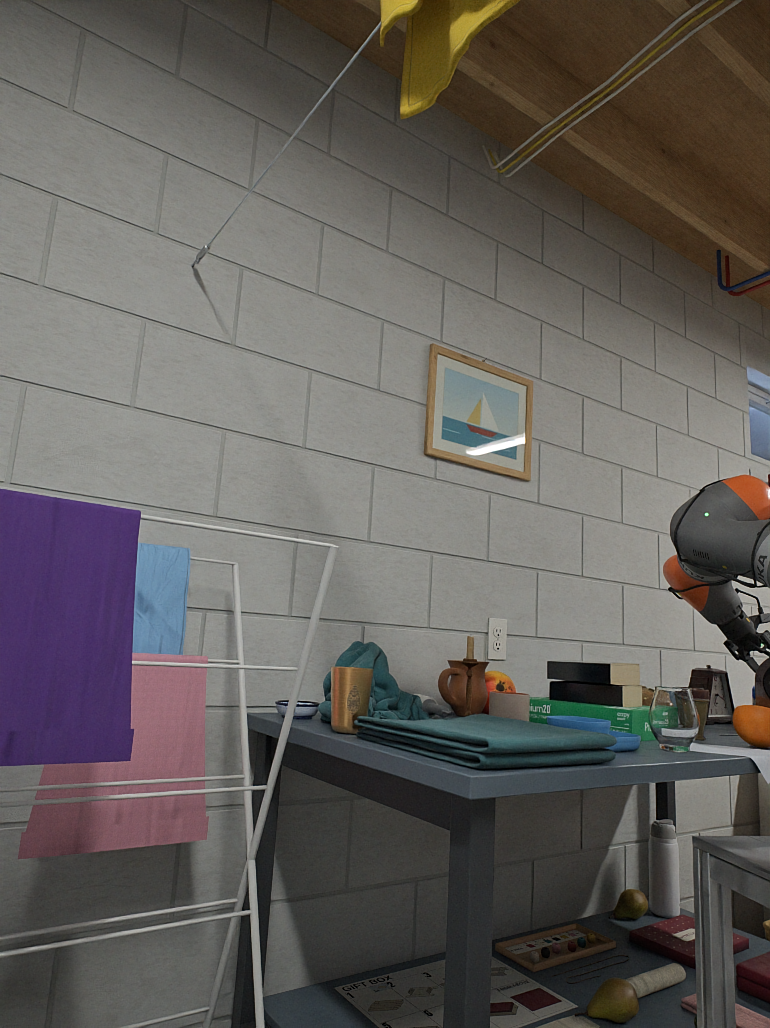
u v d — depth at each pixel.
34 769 1.245
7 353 1.307
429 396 1.876
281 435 1.619
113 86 1.492
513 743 0.915
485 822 0.904
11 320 1.318
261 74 1.715
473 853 0.886
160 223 1.514
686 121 2.074
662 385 2.553
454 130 2.088
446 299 1.979
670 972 1.539
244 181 1.648
